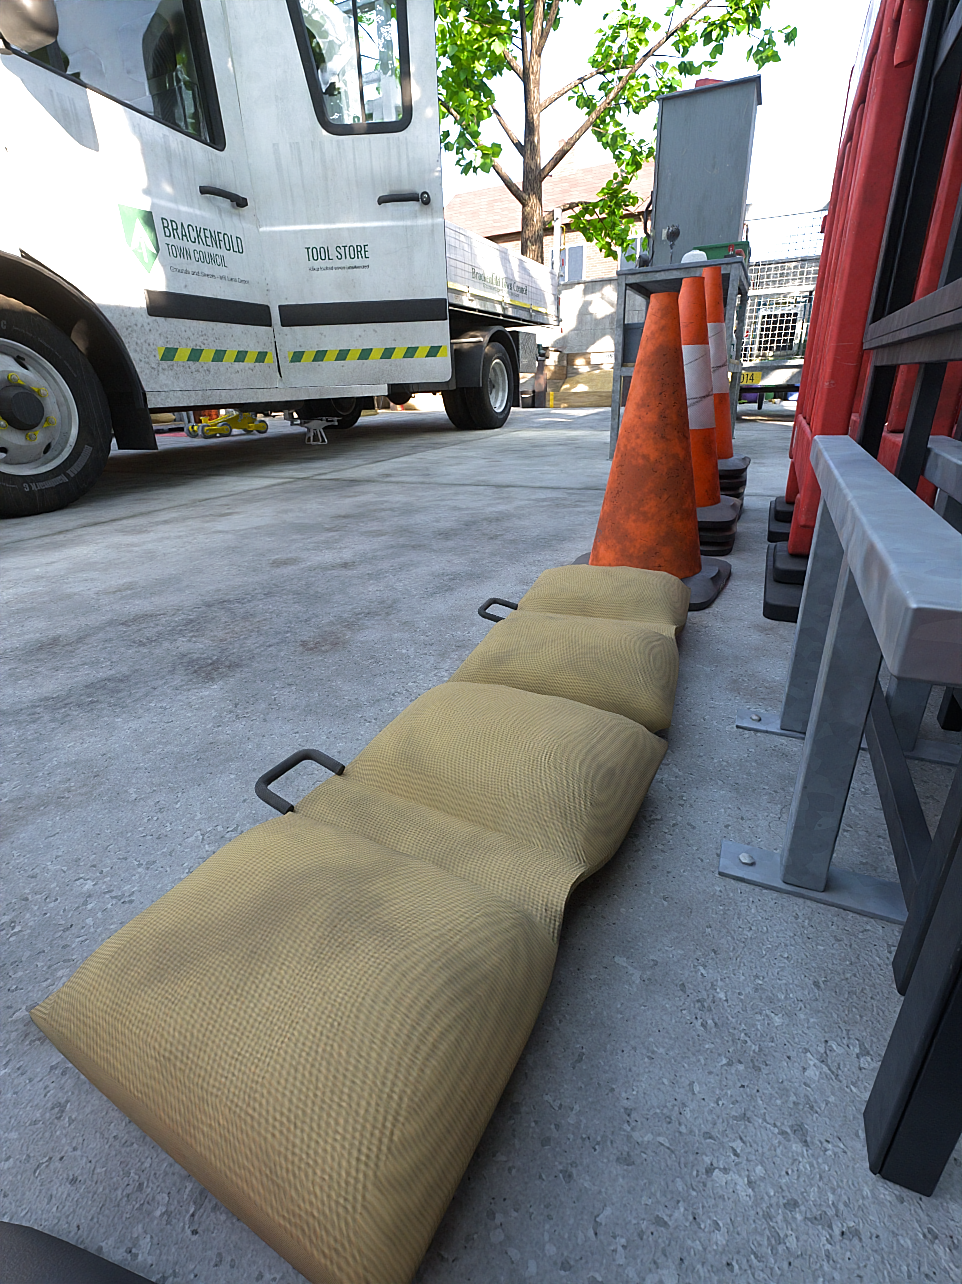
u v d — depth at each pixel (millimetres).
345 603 1120
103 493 2514
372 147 2565
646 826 535
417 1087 262
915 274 634
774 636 912
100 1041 299
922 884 367
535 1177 302
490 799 452
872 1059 348
